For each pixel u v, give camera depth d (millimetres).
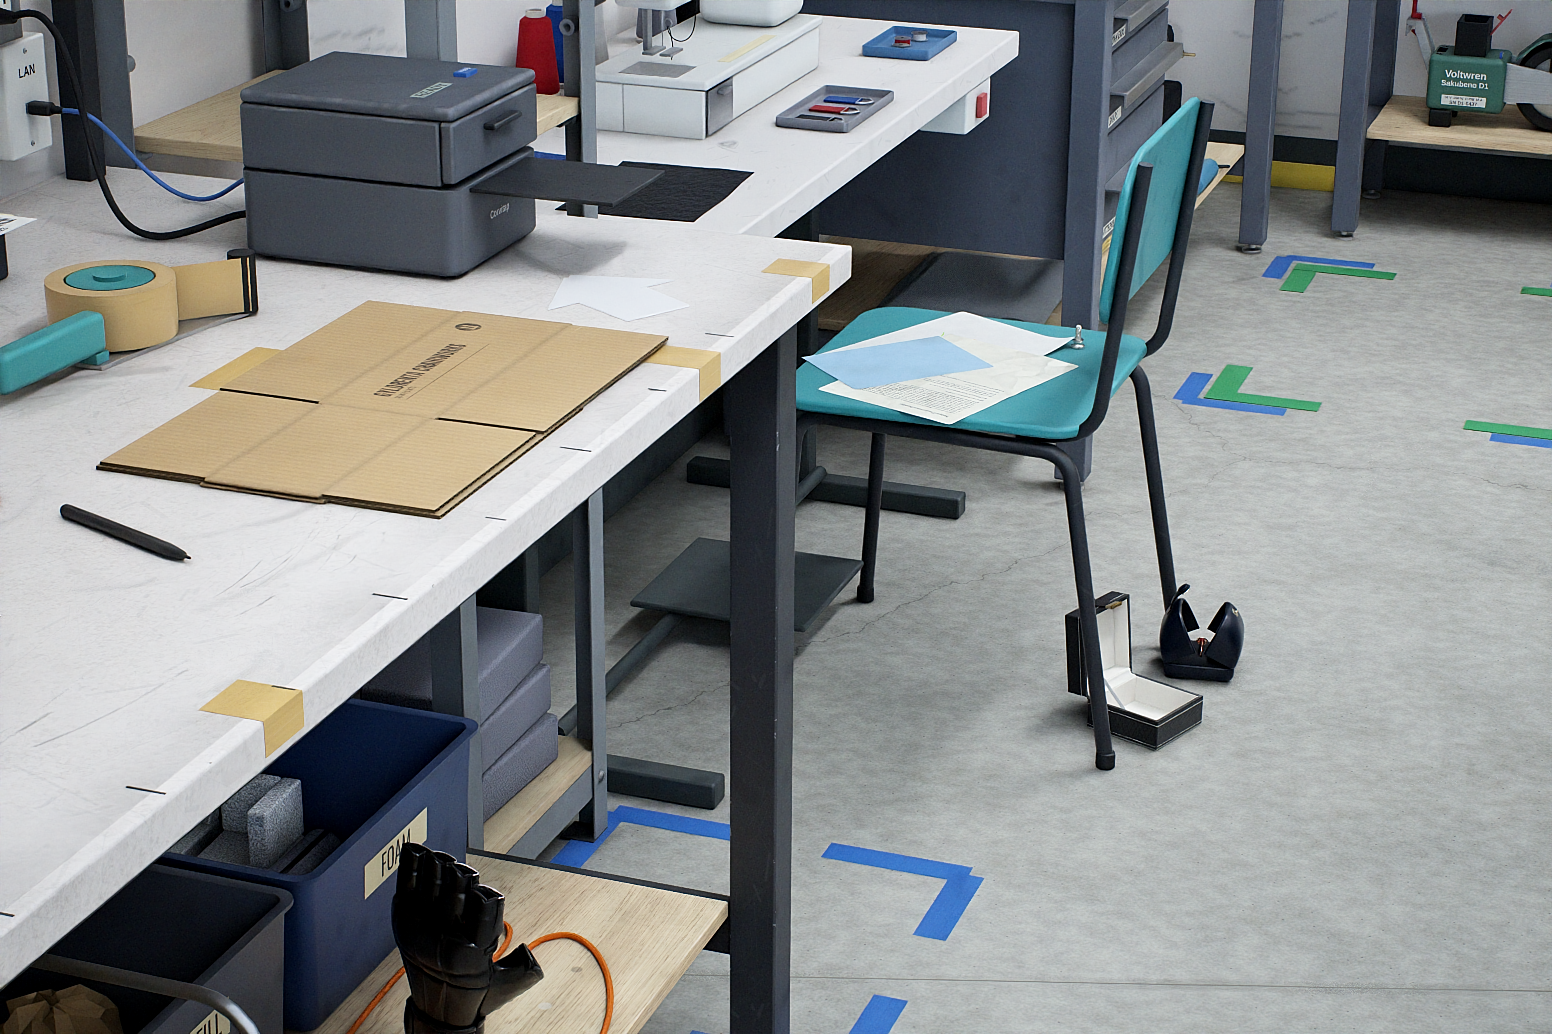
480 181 2607
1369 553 4403
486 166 2617
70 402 2283
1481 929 3328
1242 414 4997
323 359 2365
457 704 3091
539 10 3848
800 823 3561
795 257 2679
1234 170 5884
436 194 2567
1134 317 5516
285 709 1765
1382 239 6037
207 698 1771
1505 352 5332
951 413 3625
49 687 1784
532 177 2622
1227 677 3949
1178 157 3706
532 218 2725
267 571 1961
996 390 3708
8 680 1793
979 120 4173
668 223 3302
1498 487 4673
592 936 2843
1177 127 3642
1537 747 3777
